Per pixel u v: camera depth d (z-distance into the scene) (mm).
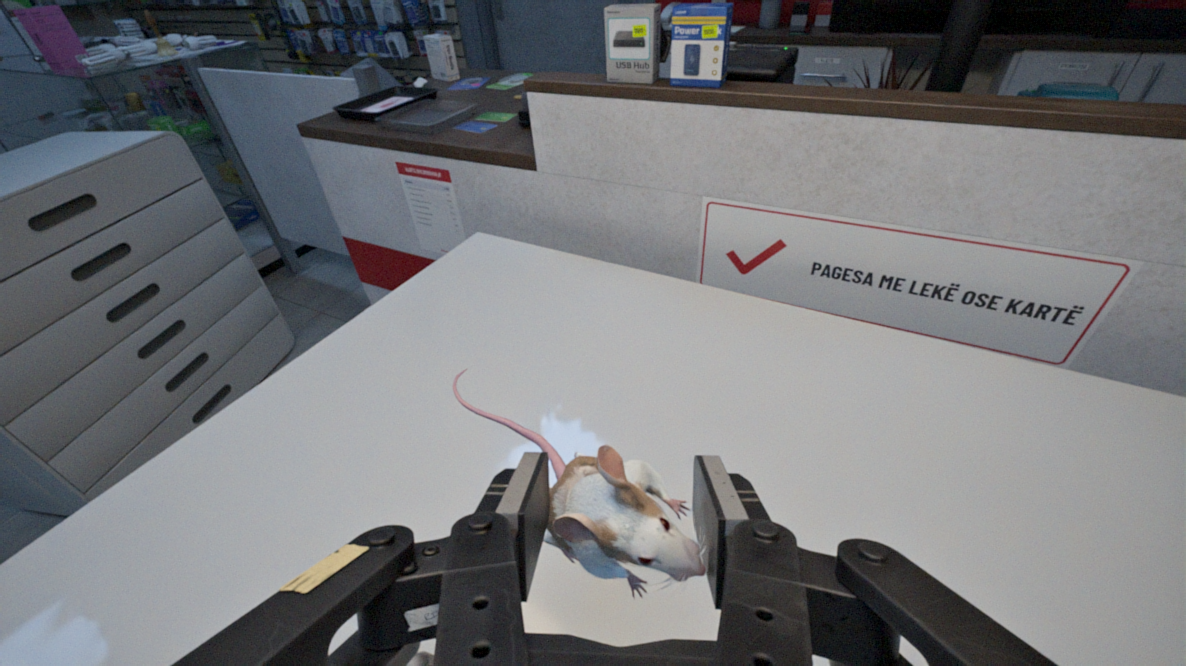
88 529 526
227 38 3886
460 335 744
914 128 626
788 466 533
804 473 525
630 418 598
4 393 1163
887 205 691
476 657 67
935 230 680
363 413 632
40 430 1233
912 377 622
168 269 1518
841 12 784
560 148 886
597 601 438
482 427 602
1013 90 1738
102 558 499
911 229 694
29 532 1449
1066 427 550
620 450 563
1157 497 481
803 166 713
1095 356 678
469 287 845
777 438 562
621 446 567
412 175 1104
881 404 591
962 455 530
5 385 1164
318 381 684
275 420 632
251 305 1819
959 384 608
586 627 422
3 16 2253
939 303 733
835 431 565
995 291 689
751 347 684
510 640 68
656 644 76
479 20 2830
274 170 2100
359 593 86
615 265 871
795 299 839
